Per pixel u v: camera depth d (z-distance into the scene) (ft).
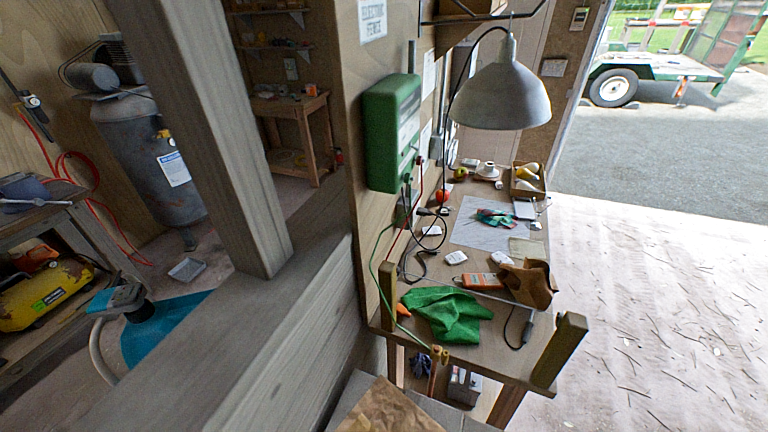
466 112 2.560
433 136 3.885
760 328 5.831
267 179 1.698
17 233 4.950
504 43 2.401
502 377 2.614
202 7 1.164
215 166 1.420
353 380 2.734
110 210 7.590
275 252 1.902
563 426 4.716
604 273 7.088
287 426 1.979
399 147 1.970
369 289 2.812
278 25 9.440
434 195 4.833
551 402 4.991
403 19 2.237
